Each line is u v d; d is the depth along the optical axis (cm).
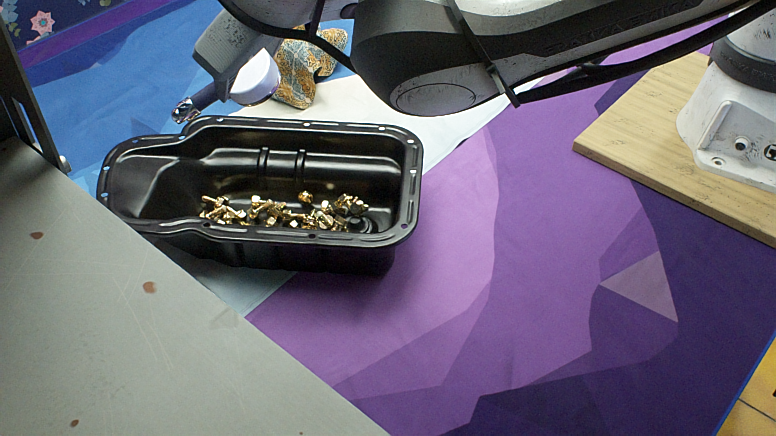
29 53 110.0
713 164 88.3
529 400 68.8
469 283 78.8
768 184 85.9
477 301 77.0
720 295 77.6
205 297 26.6
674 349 72.8
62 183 30.8
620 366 71.4
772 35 78.9
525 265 80.6
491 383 70.1
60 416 23.2
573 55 42.6
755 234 82.8
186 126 85.3
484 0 41.1
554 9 39.6
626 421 67.3
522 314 75.9
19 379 24.2
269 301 77.0
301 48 96.4
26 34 110.3
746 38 81.2
